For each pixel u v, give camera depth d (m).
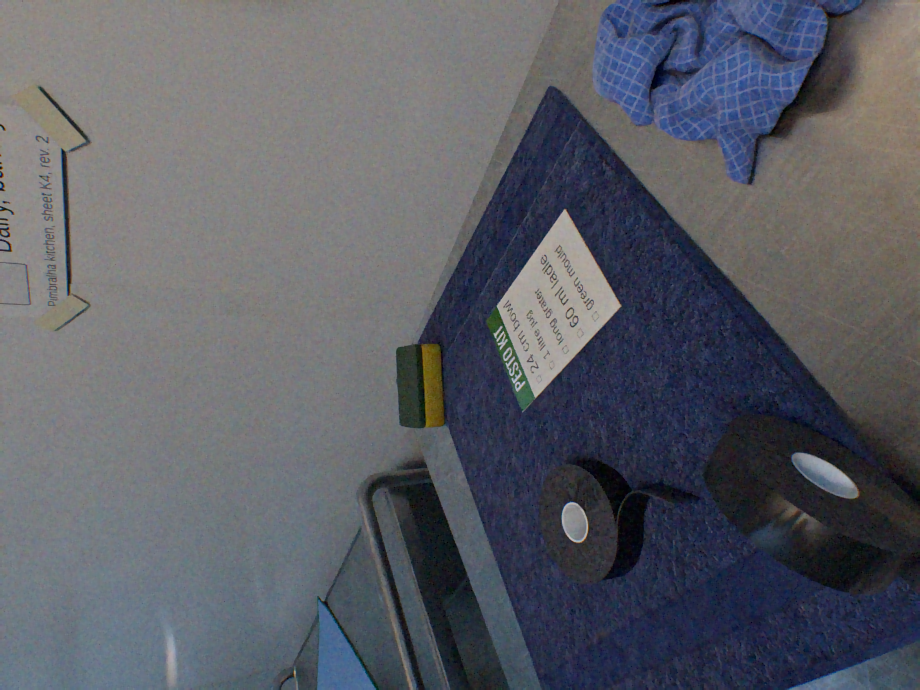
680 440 0.364
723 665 0.332
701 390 0.352
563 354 0.465
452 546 1.265
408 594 0.795
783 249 0.313
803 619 0.293
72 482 0.715
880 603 0.263
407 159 0.558
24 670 1.010
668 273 0.376
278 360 0.688
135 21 0.406
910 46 0.262
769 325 0.319
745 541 0.323
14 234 0.477
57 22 0.391
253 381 0.699
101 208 0.490
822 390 0.293
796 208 0.307
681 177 0.374
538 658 0.484
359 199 0.571
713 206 0.352
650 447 0.385
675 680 0.361
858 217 0.280
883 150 0.271
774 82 0.295
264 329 0.647
